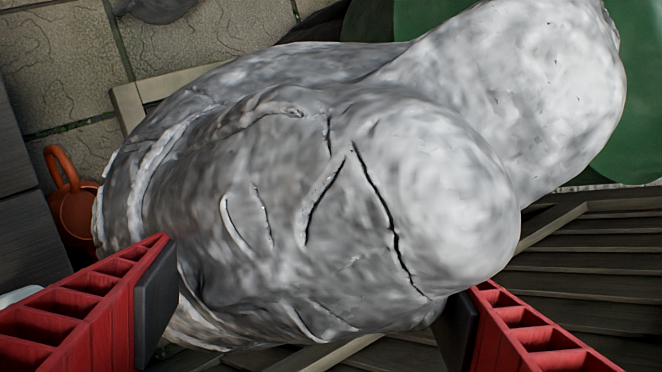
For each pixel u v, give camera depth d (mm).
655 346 747
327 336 121
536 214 1525
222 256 121
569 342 102
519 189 130
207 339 165
